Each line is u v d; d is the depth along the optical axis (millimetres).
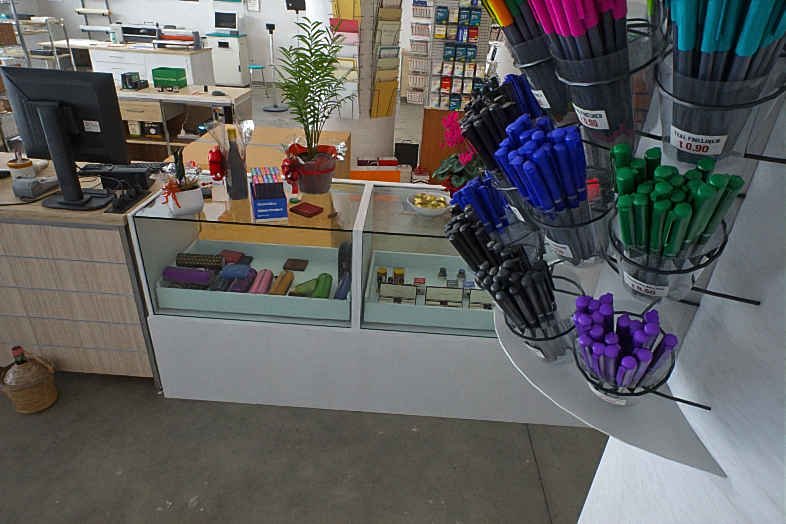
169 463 2075
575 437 2319
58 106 1861
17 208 1968
